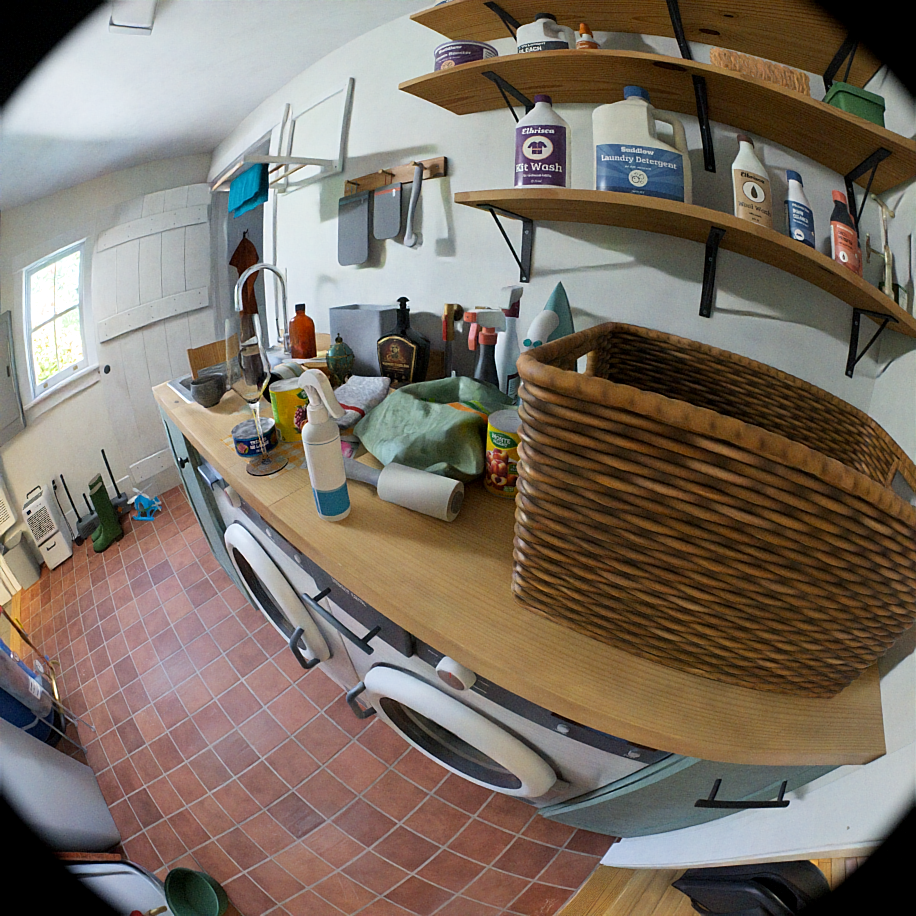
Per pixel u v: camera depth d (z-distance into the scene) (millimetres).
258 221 1935
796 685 168
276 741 772
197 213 1396
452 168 712
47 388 956
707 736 178
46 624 610
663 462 189
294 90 803
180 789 416
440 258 846
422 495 431
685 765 213
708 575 201
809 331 420
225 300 1883
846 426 291
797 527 145
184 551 1460
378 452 533
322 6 268
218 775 561
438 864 448
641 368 476
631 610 253
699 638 223
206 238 1552
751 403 393
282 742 776
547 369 207
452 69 383
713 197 435
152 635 973
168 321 1572
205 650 1012
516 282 765
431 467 479
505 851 496
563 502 247
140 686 727
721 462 168
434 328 947
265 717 843
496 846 516
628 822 365
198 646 1017
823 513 131
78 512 1296
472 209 740
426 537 422
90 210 729
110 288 1120
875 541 100
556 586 290
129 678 728
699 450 173
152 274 1346
